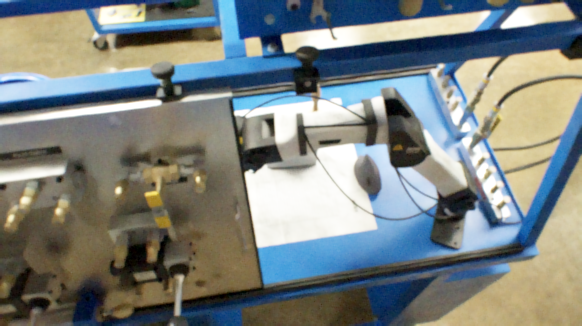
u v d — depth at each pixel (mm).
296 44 2607
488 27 970
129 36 2642
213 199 684
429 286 1054
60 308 825
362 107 676
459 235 965
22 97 544
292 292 907
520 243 966
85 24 2699
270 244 963
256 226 986
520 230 956
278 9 560
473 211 1008
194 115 567
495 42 599
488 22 967
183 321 599
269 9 558
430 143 756
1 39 2626
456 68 1175
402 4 496
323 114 686
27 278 687
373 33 2660
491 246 962
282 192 1033
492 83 2442
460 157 1088
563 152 789
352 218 997
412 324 1599
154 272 666
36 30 2669
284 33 596
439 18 2734
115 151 587
